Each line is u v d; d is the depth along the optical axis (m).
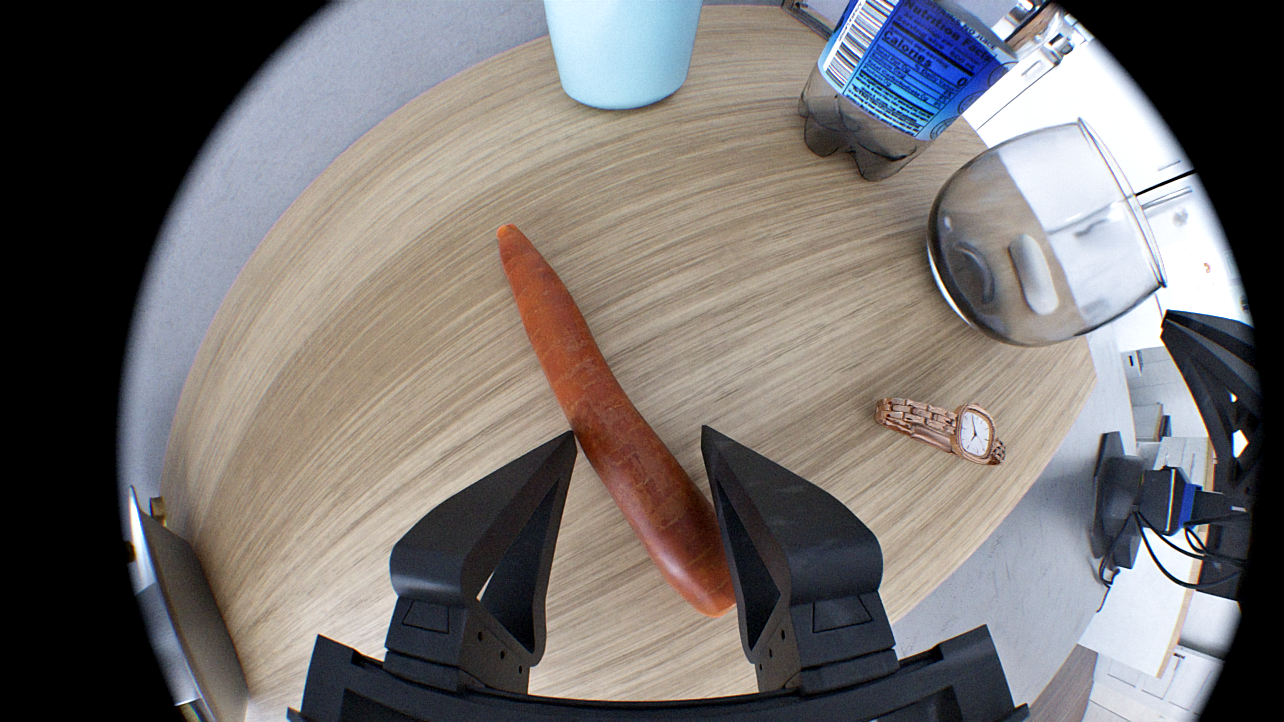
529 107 0.129
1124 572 0.545
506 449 0.134
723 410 0.143
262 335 0.110
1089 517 0.308
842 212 0.148
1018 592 0.285
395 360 0.126
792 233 0.145
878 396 0.150
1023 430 0.164
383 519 0.127
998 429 0.160
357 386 0.124
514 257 0.117
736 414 0.143
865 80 0.083
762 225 0.144
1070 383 0.173
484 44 0.108
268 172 0.062
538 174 0.132
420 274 0.127
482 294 0.131
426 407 0.129
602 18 0.065
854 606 0.061
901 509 0.152
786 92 0.145
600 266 0.136
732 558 0.103
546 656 0.136
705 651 0.143
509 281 0.120
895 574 0.153
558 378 0.116
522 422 0.134
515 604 0.089
